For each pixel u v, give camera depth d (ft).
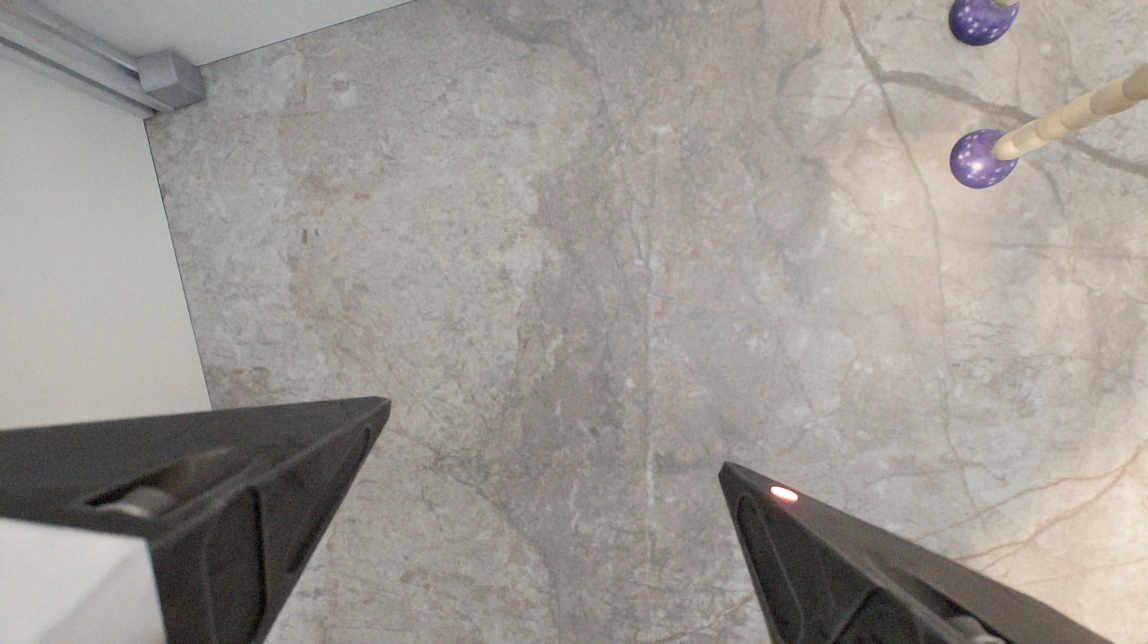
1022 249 1.041
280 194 1.175
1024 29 1.032
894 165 1.059
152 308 1.103
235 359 1.193
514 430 1.140
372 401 0.318
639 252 1.108
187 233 1.196
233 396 1.195
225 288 1.191
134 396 1.016
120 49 1.076
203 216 1.192
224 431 0.213
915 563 0.236
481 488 1.149
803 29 1.069
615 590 1.128
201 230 1.193
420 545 1.164
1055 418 1.043
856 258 1.069
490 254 1.136
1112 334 1.030
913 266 1.060
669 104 1.095
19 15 0.900
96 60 1.012
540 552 1.141
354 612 1.181
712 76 1.086
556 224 1.122
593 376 1.122
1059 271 1.036
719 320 1.096
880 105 1.059
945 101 1.048
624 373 1.116
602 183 1.111
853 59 1.061
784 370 1.087
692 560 1.112
